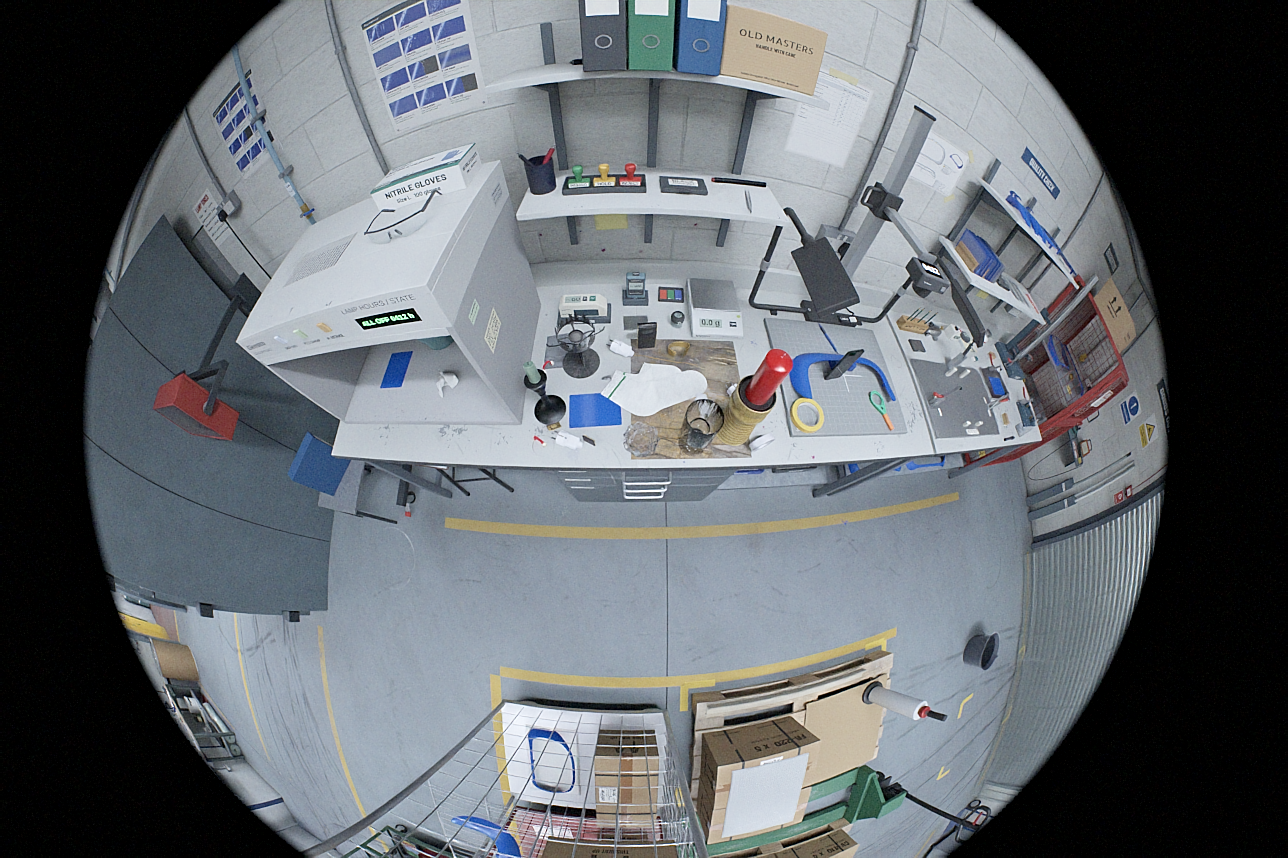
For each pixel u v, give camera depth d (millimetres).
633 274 1002
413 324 505
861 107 457
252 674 925
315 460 1159
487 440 919
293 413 1345
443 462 892
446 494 1673
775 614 1465
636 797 764
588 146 701
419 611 1458
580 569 1593
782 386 962
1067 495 985
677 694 1310
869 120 485
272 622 1236
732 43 289
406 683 1256
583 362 939
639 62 328
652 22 252
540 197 676
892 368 1018
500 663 1370
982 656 1003
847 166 652
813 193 774
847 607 1440
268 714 773
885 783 664
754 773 753
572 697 1306
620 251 1065
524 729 1091
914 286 573
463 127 591
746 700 1154
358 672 1231
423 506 1710
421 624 1427
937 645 1221
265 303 471
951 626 1256
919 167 552
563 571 1588
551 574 1580
